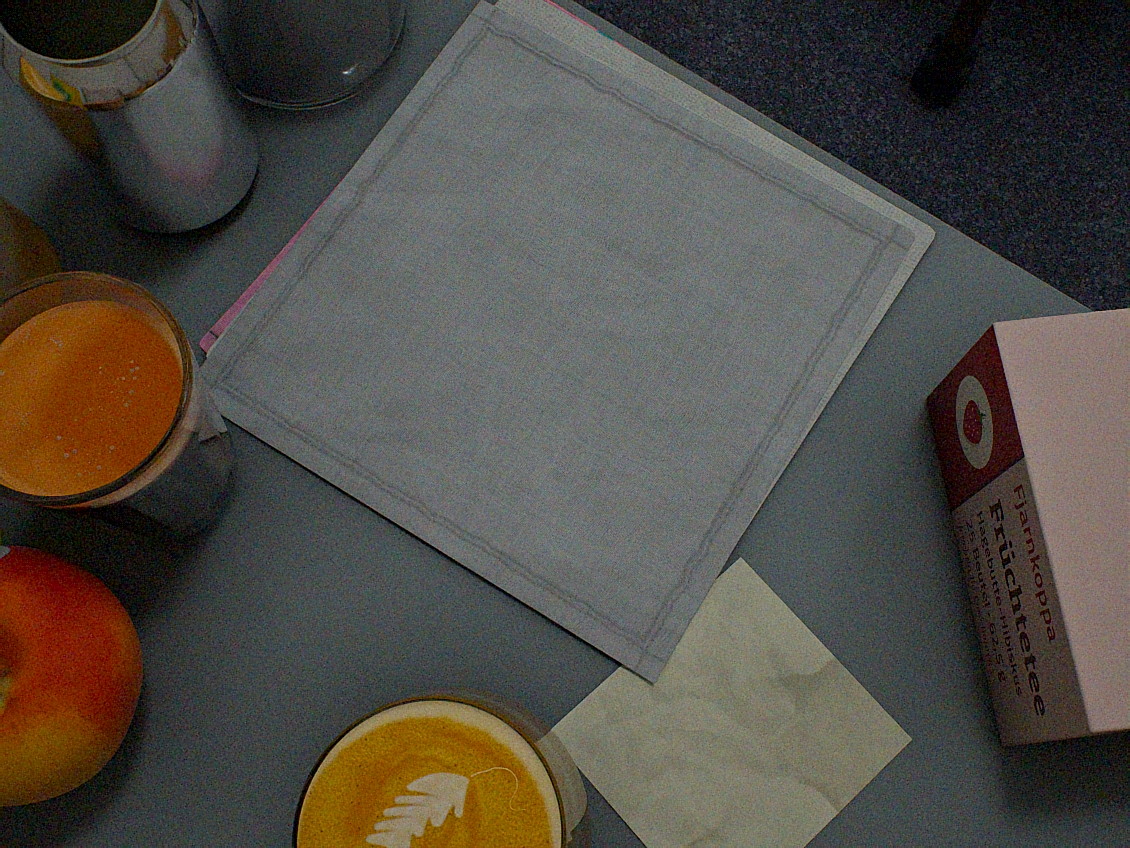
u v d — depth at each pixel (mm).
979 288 478
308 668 429
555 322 467
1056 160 1485
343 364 460
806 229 481
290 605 435
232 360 460
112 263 475
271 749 420
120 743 388
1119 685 357
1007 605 404
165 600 435
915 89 1513
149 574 438
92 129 398
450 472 448
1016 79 1520
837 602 439
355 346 463
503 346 463
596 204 483
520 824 330
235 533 443
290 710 424
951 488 445
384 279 471
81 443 362
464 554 439
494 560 438
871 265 476
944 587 441
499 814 331
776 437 454
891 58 1526
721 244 478
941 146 1489
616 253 476
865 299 472
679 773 419
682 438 453
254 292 471
